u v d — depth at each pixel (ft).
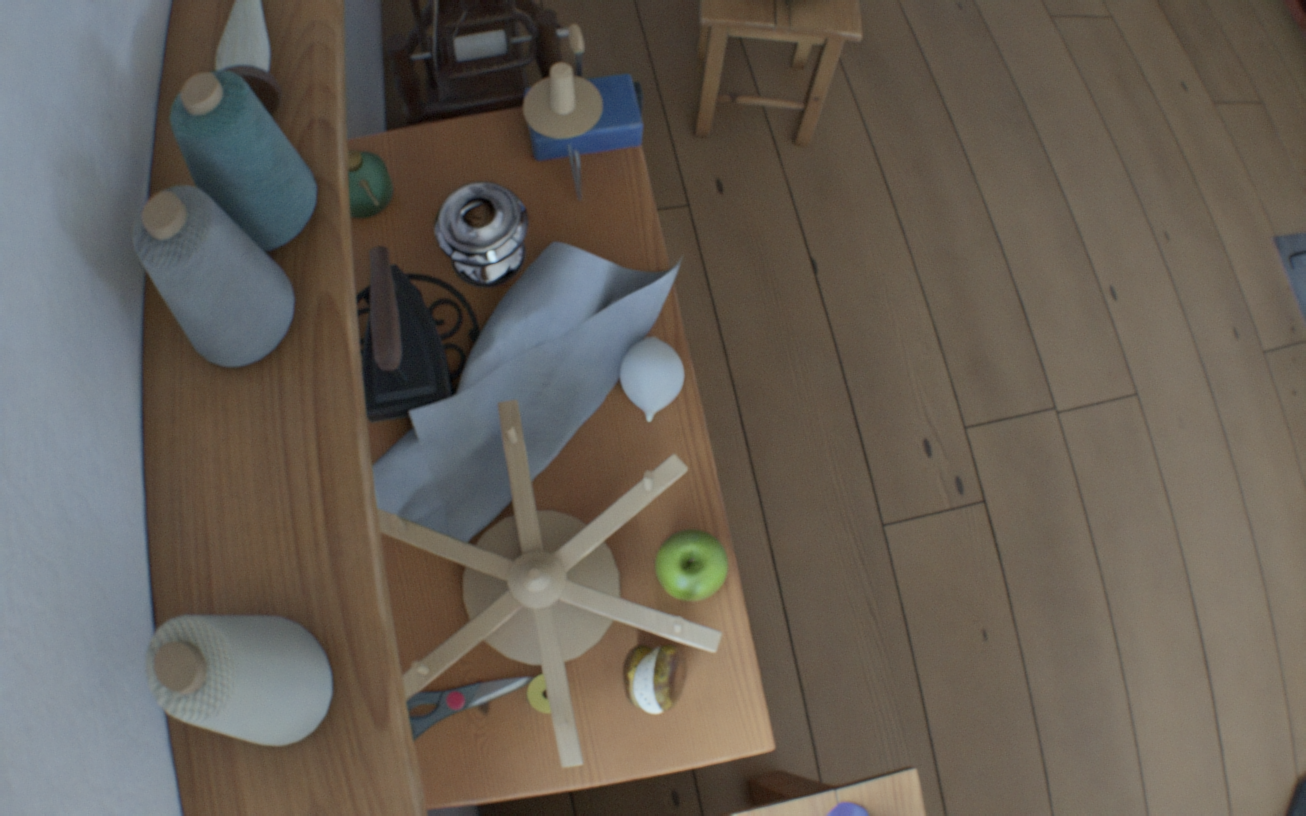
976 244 6.886
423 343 3.399
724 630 3.318
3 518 1.235
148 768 1.531
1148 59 7.709
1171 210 7.116
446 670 3.230
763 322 6.594
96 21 1.778
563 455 3.516
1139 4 7.974
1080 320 6.709
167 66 2.206
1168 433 6.425
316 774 1.652
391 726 1.695
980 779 5.558
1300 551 6.121
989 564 6.060
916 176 7.066
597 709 3.206
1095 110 7.427
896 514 6.162
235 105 1.633
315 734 1.679
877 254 6.815
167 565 1.775
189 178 2.086
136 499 1.792
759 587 5.973
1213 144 7.414
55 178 1.569
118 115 1.913
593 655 3.272
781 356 6.513
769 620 5.902
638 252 3.808
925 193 7.017
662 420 3.575
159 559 1.778
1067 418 6.437
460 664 3.240
